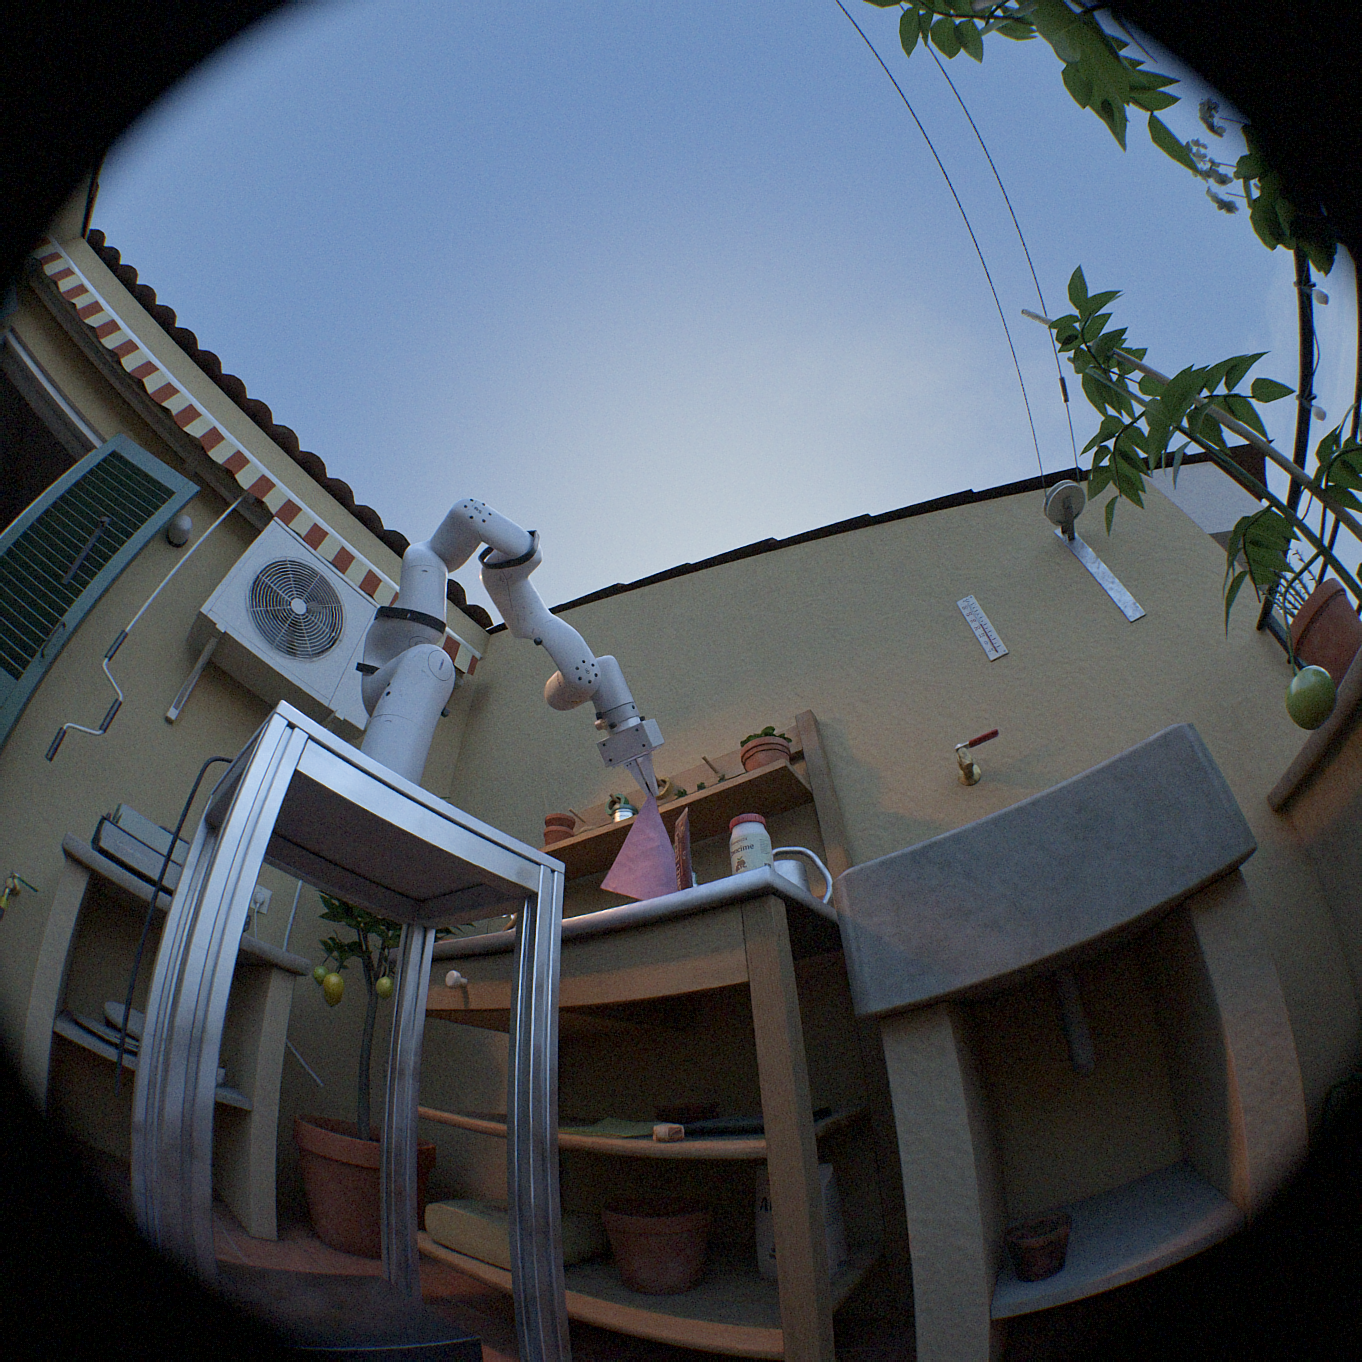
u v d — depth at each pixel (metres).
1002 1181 0.504
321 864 0.603
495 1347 0.337
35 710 0.716
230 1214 0.460
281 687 1.466
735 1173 0.777
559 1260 0.306
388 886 0.680
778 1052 0.512
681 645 1.863
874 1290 0.478
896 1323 0.382
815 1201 0.386
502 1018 0.845
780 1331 0.290
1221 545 0.927
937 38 0.180
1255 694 0.699
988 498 1.498
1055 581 1.161
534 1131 0.398
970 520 1.438
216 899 0.273
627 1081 1.031
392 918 0.684
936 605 1.348
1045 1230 0.315
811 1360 0.219
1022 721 1.037
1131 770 0.496
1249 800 0.624
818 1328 0.253
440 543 0.882
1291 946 0.430
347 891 0.620
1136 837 0.453
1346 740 0.365
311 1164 0.685
